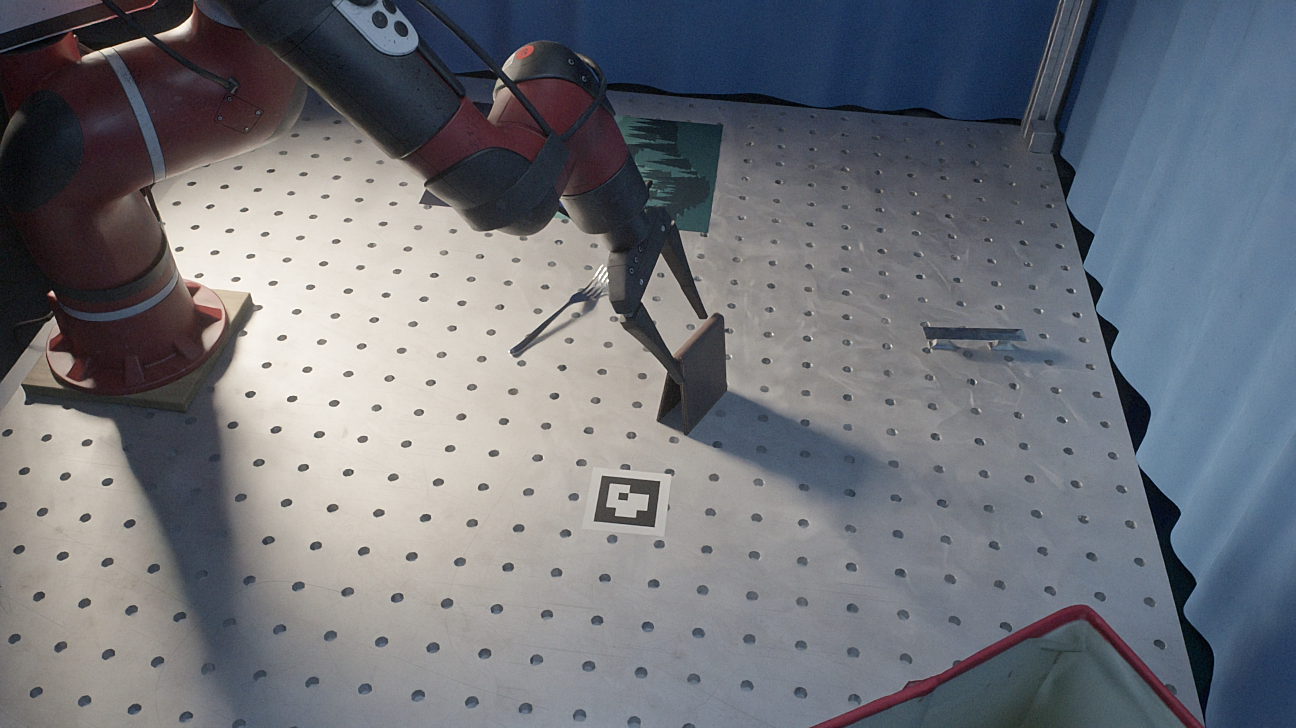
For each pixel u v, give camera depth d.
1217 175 1.122
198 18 1.012
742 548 1.115
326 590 1.061
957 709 0.745
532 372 1.296
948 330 1.342
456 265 1.441
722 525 1.136
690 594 1.072
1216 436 1.100
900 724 0.709
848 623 1.054
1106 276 1.443
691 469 1.192
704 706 0.984
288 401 1.255
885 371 1.322
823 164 1.653
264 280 1.403
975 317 1.400
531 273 1.435
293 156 1.616
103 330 1.198
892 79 1.737
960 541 1.133
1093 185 1.519
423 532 1.116
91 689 0.973
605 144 0.980
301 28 0.756
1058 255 1.503
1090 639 0.741
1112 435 1.253
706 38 1.730
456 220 1.515
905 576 1.105
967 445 1.234
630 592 1.071
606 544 1.113
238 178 1.569
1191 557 1.108
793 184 1.611
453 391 1.268
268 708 0.968
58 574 1.062
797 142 1.696
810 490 1.176
